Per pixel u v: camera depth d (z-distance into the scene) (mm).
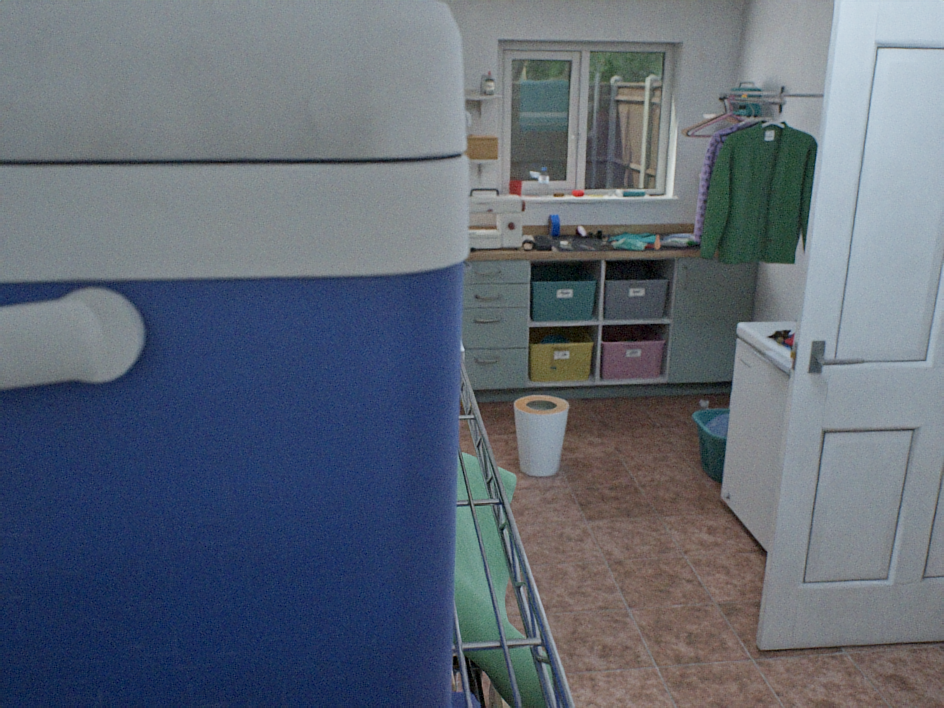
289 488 294
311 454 291
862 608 2833
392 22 255
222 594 304
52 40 243
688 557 3422
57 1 242
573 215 5292
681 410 4957
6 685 306
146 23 245
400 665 326
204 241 262
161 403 279
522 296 4823
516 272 4777
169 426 282
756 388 3442
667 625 2991
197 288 268
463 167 286
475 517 565
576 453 4373
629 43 5156
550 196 5315
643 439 4551
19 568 292
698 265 4890
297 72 253
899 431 2655
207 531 296
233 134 255
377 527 303
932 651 2860
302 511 297
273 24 249
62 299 254
